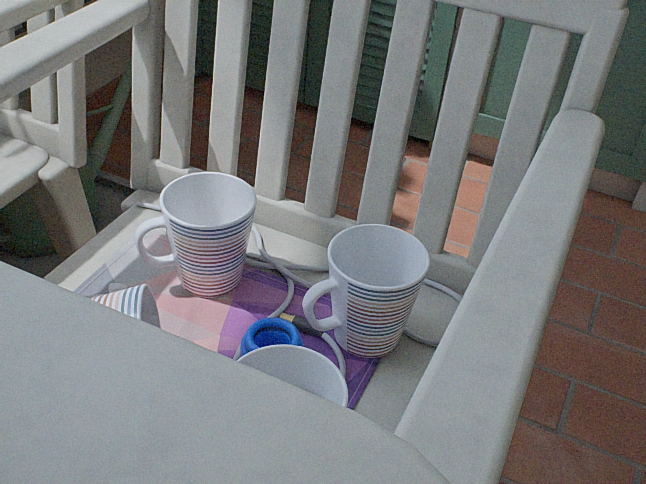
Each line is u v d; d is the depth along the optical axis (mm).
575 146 636
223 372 306
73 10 876
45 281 342
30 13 796
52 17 902
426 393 417
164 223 740
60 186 970
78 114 940
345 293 685
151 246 845
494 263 508
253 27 1910
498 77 1702
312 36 1842
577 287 1516
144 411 288
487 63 715
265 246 862
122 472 267
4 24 768
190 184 781
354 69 770
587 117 677
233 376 305
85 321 322
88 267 813
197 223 806
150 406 290
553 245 528
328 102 796
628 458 1204
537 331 463
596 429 1243
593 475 1173
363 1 737
